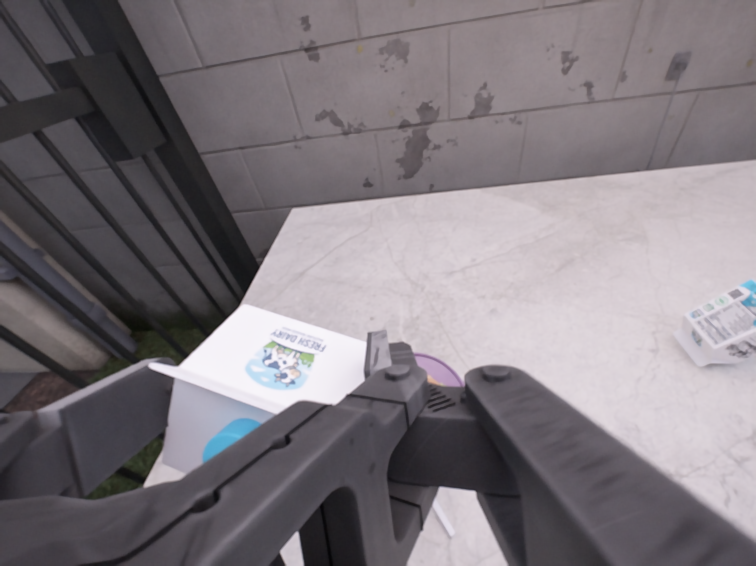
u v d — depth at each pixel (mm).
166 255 1324
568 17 726
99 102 700
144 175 1074
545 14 725
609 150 924
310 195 1089
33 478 61
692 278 528
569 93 831
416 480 57
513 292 563
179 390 97
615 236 640
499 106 863
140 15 772
